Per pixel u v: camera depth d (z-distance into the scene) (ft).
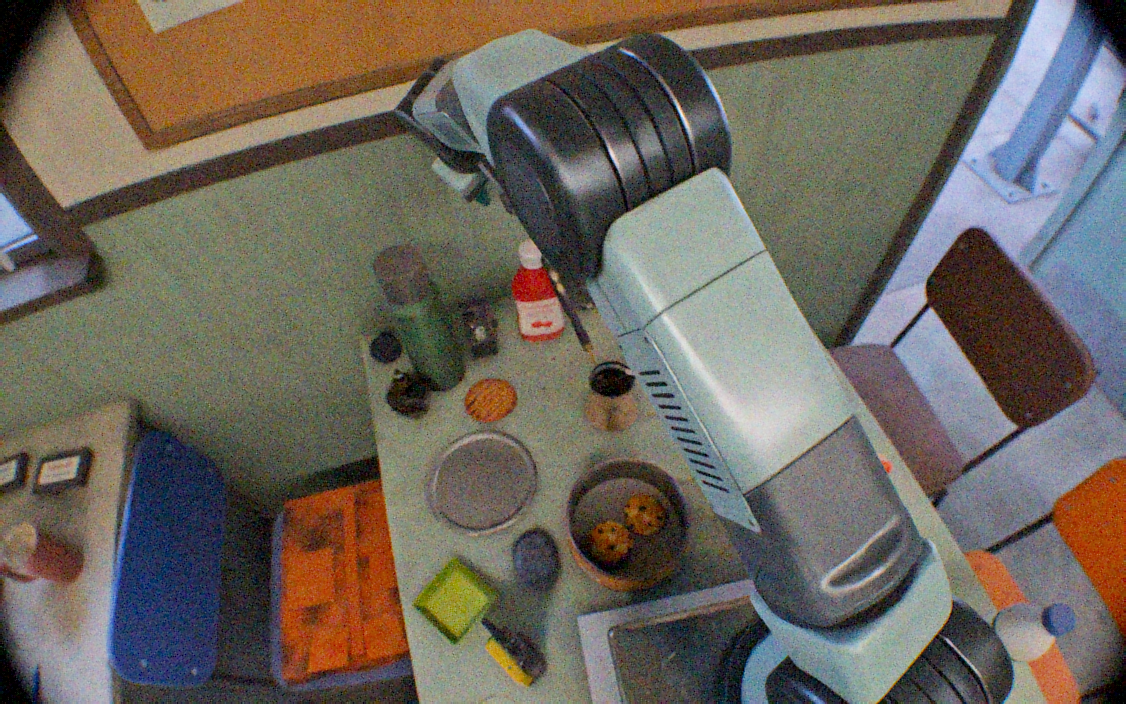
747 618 1.576
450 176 2.093
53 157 1.928
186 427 3.498
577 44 2.294
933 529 2.503
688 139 0.812
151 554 2.448
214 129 2.067
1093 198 5.113
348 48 2.028
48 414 2.971
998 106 8.851
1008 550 4.691
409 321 2.521
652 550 2.507
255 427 3.739
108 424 3.003
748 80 2.769
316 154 2.353
